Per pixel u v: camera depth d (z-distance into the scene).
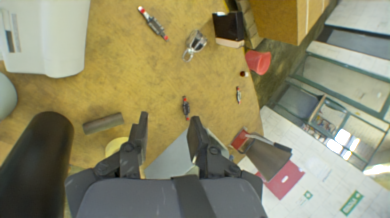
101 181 0.058
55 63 0.157
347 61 1.937
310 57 2.690
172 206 0.054
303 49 2.549
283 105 2.786
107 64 0.261
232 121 0.644
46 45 0.138
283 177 1.795
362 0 2.078
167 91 0.377
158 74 0.336
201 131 0.115
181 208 0.054
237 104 0.589
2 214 0.073
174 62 0.340
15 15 0.103
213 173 0.083
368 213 0.986
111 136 0.357
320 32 2.686
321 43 2.455
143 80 0.324
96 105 0.292
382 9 1.701
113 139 0.366
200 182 0.069
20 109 0.195
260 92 2.374
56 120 0.222
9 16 0.100
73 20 0.148
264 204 1.891
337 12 2.441
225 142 0.727
